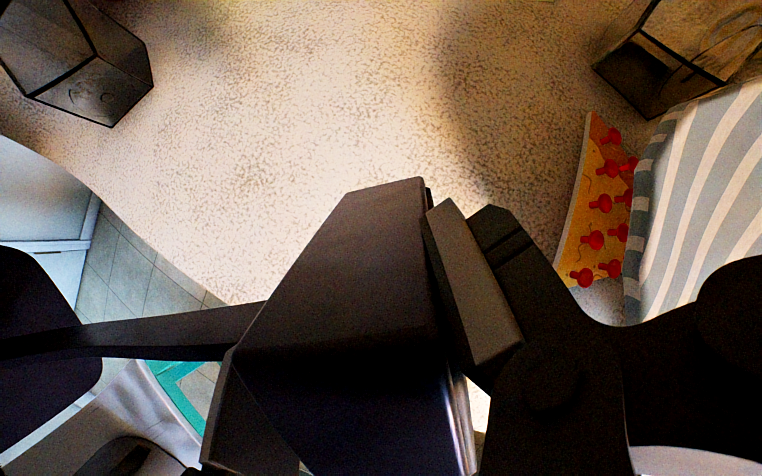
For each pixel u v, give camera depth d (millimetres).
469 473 51
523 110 246
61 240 1067
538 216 249
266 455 59
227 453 51
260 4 254
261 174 260
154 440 332
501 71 245
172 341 86
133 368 327
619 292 247
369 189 112
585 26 236
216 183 262
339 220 85
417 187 97
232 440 55
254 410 66
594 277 235
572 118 243
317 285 53
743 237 132
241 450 55
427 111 251
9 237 912
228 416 59
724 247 133
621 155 229
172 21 261
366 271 54
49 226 1002
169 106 264
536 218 249
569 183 246
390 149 254
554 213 248
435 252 51
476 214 58
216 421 56
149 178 268
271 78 257
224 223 264
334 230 79
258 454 58
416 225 68
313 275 57
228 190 262
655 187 136
